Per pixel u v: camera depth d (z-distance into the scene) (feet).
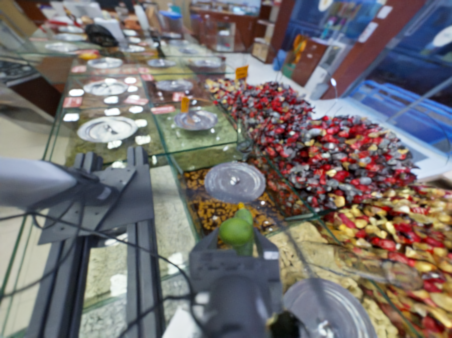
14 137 4.837
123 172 1.098
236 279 0.467
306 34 9.300
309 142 1.255
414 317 0.854
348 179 1.078
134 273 0.773
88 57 2.759
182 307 0.683
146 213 0.956
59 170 0.585
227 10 11.347
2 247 3.011
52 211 0.904
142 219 0.930
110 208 0.937
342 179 1.094
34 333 0.616
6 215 3.383
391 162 1.020
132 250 0.836
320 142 1.199
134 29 4.612
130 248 0.841
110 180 1.045
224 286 0.442
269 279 0.558
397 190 1.231
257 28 11.915
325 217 1.220
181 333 0.621
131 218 0.927
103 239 0.966
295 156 1.337
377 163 1.047
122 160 1.389
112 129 1.644
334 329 0.231
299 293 0.895
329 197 1.160
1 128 5.023
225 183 1.365
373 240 0.959
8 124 5.173
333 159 1.173
